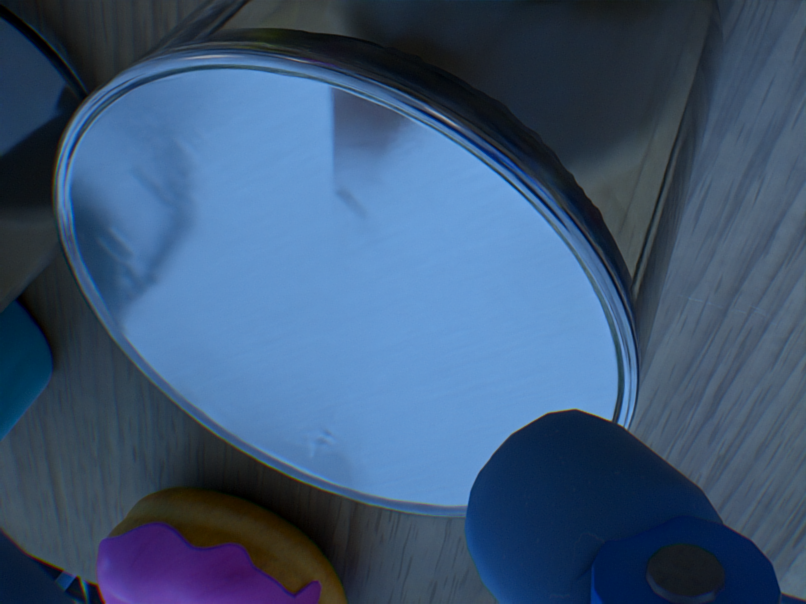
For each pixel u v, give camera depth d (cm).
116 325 17.8
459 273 14.7
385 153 13.9
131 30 27.4
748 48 22.6
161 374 18.3
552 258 14.1
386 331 15.9
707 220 25.5
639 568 8.5
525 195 13.5
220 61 13.7
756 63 22.8
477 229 14.2
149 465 39.6
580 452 9.8
